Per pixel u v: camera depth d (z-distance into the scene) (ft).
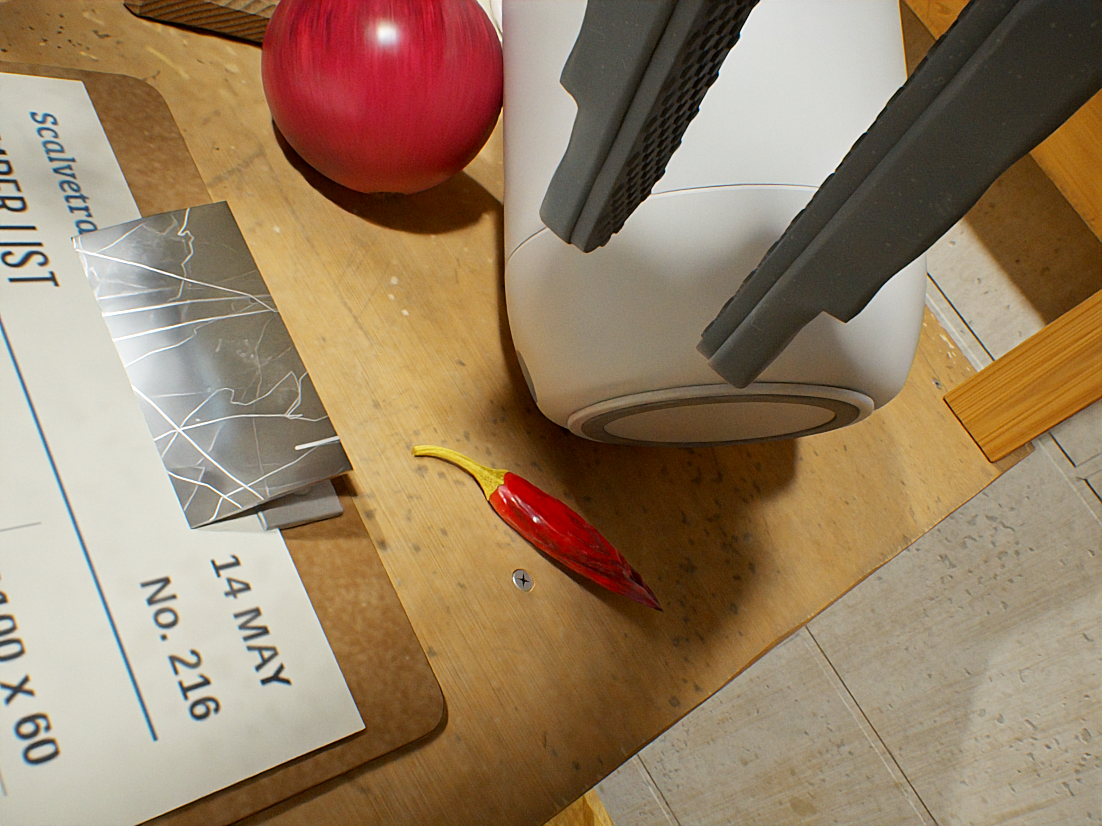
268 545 0.822
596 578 1.003
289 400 0.855
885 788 2.347
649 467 1.190
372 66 0.963
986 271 1.952
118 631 0.715
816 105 0.869
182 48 1.116
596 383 0.909
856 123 0.885
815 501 1.358
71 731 0.662
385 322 1.065
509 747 0.868
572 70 0.472
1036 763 2.097
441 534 0.953
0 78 0.923
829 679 2.383
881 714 2.312
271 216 1.053
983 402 1.723
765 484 1.311
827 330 0.857
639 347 0.869
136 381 0.829
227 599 0.776
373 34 0.958
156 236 0.889
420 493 0.965
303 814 0.736
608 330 0.881
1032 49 0.326
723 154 0.850
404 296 1.105
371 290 1.080
